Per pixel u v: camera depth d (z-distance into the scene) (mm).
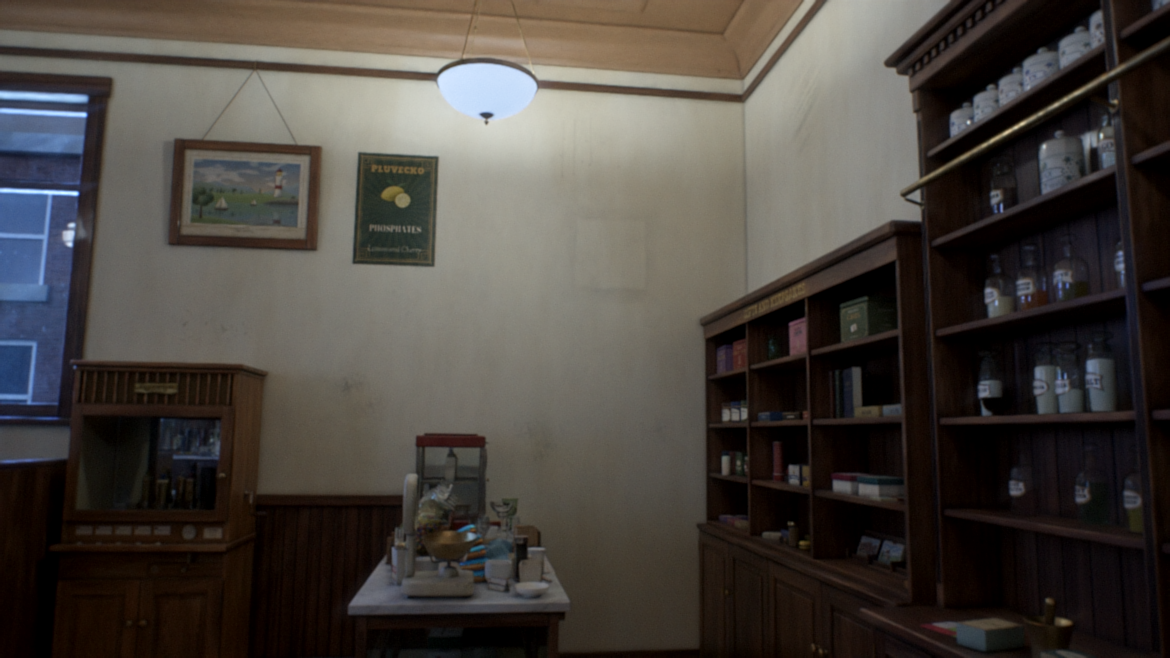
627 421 4638
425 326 4547
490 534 3624
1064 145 2023
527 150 4763
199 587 3740
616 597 4501
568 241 4726
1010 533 2342
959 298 2475
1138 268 1683
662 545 4574
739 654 3838
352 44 4667
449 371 4534
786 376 3999
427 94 4722
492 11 4609
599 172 4807
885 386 3105
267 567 4264
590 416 4612
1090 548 2030
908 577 2445
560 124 4812
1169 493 1626
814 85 3930
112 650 3655
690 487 4639
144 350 4321
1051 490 2178
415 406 4483
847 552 3115
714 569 4279
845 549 3167
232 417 3860
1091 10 2057
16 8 4401
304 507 4329
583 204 4768
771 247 4459
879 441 3139
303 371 4423
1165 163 1696
